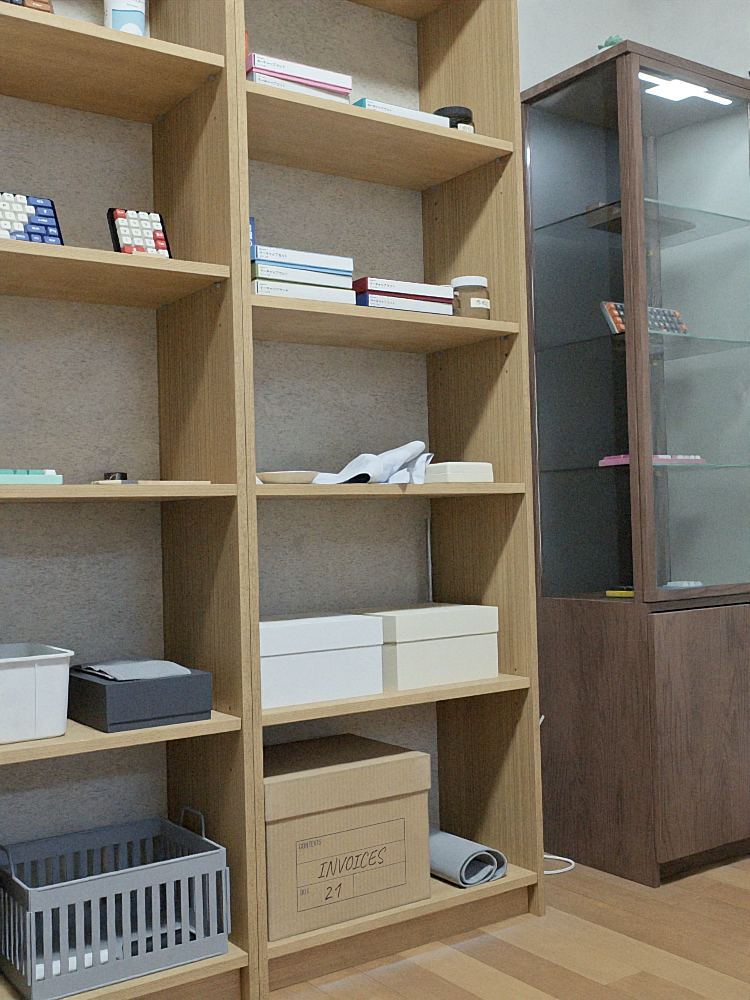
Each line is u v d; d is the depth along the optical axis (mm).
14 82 1742
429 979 1753
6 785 1760
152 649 1910
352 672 1859
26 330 1803
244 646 1686
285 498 1952
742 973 1743
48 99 1814
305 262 1807
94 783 1843
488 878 1973
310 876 1762
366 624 1875
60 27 1558
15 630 1777
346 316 1834
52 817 1801
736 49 2510
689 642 2205
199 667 1805
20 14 1526
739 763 2281
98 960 1563
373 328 1954
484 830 2139
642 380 2164
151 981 1584
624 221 2195
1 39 1589
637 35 2697
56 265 1591
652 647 2149
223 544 1729
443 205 2224
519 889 2028
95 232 1877
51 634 1810
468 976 1760
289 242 2097
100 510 1865
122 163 1909
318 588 2108
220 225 1727
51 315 1828
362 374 2184
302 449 2098
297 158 2051
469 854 1952
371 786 1830
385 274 2224
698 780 2206
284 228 2092
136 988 1571
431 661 1956
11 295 1784
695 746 2204
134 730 1604
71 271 1630
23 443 1794
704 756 2219
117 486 1580
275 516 2059
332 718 2116
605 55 2224
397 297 1912
